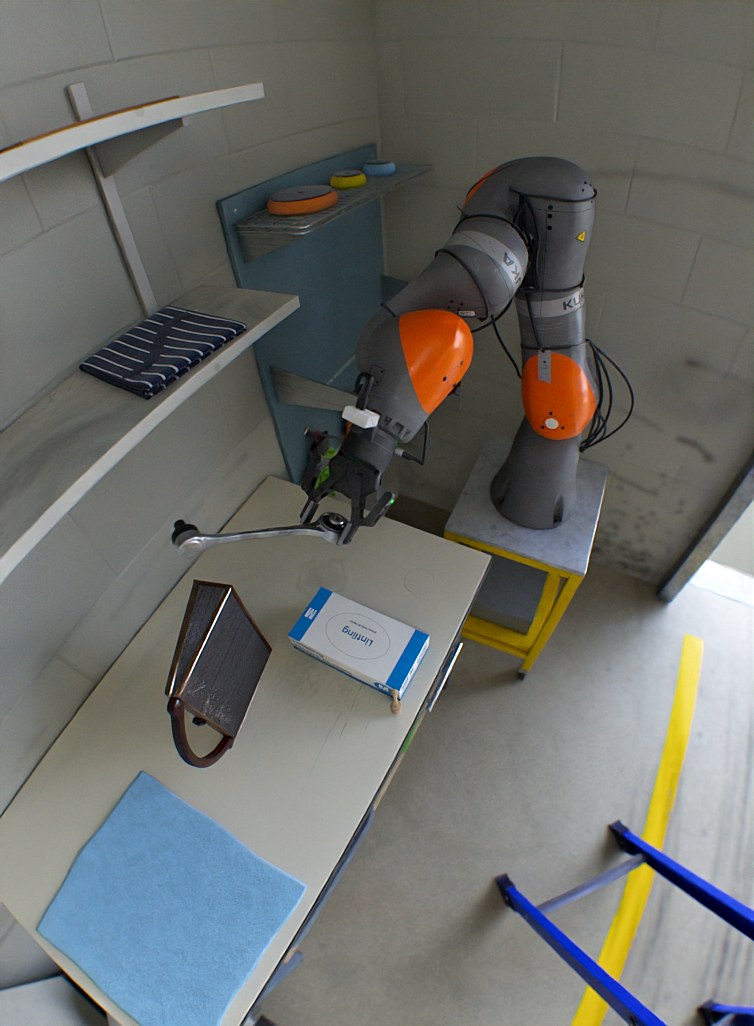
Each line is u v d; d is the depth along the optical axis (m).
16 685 0.705
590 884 1.075
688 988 0.930
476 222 0.649
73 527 0.747
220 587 0.730
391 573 1.035
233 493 1.150
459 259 0.631
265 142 0.793
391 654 0.847
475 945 1.126
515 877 1.253
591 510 1.216
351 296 1.279
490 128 0.979
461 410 1.755
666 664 1.663
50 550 0.715
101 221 0.586
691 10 0.576
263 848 0.690
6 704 0.690
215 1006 0.513
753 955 0.946
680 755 1.432
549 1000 0.986
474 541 1.205
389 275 1.462
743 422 1.205
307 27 0.721
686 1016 0.875
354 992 1.052
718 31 0.581
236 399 1.040
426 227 1.276
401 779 1.496
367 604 0.990
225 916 0.612
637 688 1.618
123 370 0.603
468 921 1.178
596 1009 0.945
